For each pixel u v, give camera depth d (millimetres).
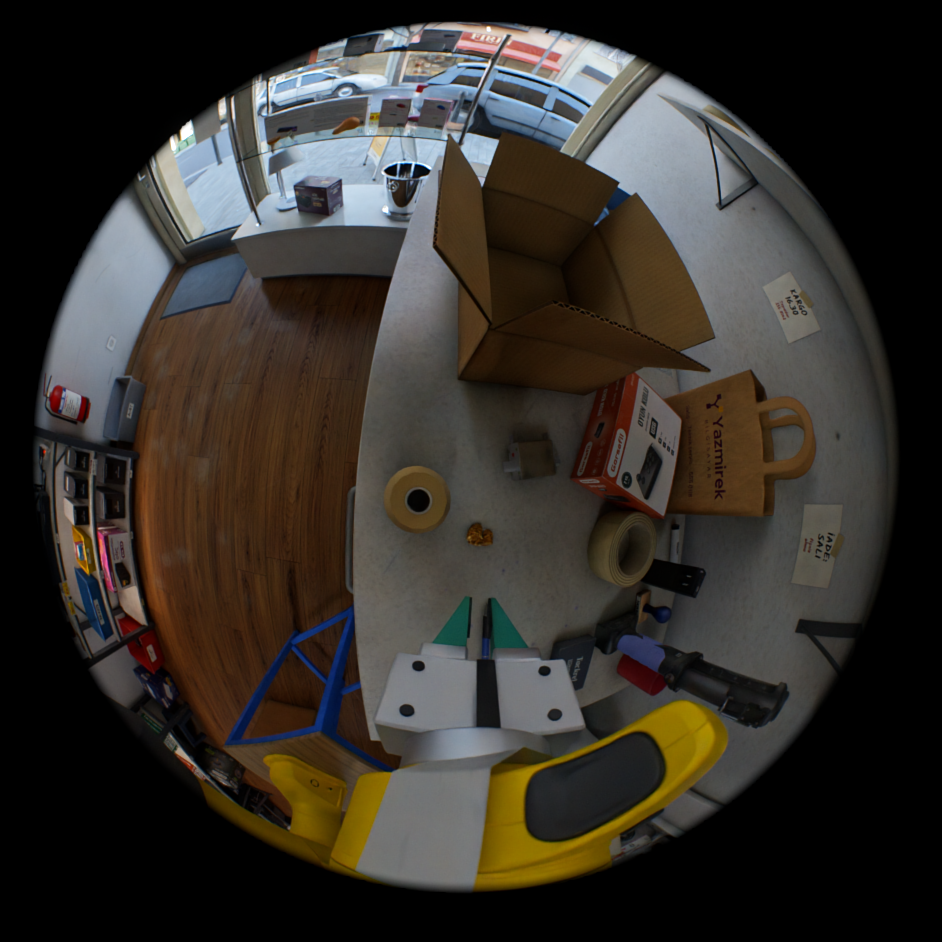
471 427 333
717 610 303
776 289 174
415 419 317
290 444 1064
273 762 193
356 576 280
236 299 1014
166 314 829
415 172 709
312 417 1102
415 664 100
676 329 213
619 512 353
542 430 358
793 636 109
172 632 674
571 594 345
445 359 334
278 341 1080
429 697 83
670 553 405
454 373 335
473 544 311
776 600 181
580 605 347
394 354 319
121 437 611
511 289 370
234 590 895
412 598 293
